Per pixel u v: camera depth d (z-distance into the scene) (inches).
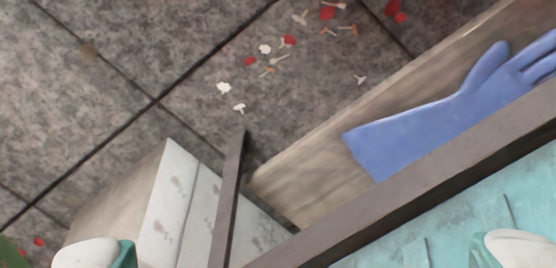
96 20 32.89
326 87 34.54
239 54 33.62
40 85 35.47
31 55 34.35
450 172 21.78
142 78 34.84
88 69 34.68
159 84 35.01
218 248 29.88
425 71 30.42
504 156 21.75
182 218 34.04
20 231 42.52
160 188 34.06
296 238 25.85
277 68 34.00
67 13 32.74
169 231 32.75
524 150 21.55
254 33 32.85
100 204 38.19
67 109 36.35
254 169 35.53
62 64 34.58
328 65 33.73
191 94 35.29
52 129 37.26
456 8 31.42
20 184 39.99
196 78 34.66
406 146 32.44
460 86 30.81
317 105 35.27
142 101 35.75
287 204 35.99
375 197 23.85
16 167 39.16
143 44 33.58
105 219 35.92
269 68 33.89
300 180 34.88
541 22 28.61
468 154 21.70
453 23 31.91
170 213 33.56
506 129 21.14
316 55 33.41
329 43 32.95
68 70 34.79
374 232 24.21
